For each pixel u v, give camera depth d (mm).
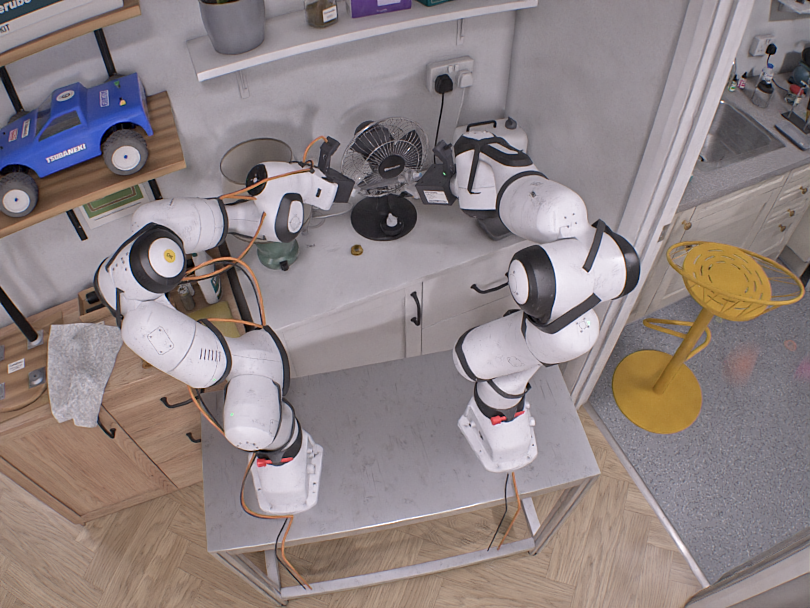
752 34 2165
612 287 874
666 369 2270
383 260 1731
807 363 2472
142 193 1576
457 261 1726
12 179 1037
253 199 1215
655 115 1298
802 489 2089
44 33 929
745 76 2259
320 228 1817
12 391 1462
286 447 1263
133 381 1524
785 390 2388
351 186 1419
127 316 941
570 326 907
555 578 1948
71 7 919
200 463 2015
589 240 881
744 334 2586
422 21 1342
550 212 890
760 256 1882
